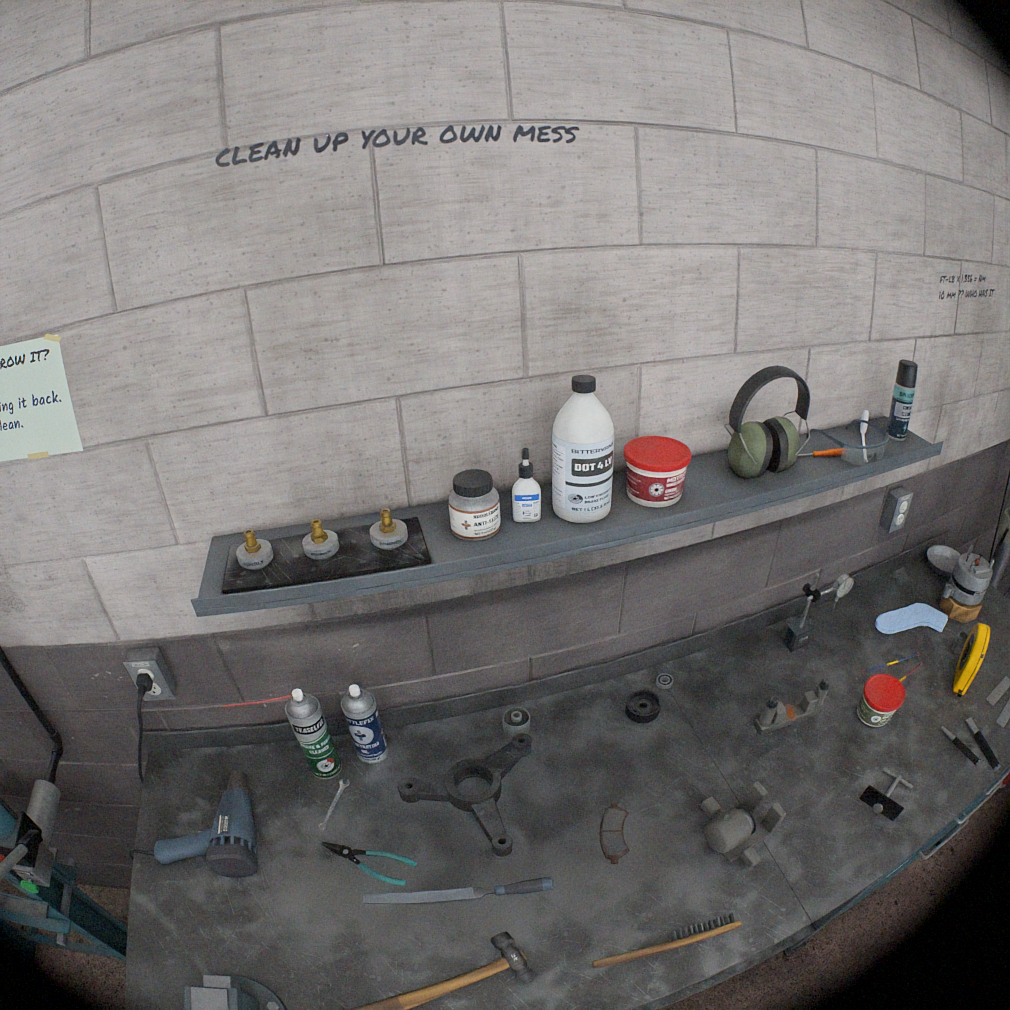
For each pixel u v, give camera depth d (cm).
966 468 135.3
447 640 113.1
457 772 103.1
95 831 124.3
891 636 118.8
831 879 68.0
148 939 66.8
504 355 91.7
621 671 125.5
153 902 74.7
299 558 85.7
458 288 86.0
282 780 105.4
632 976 61.9
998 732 80.0
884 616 123.8
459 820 96.2
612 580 115.4
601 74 75.9
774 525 120.2
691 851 82.7
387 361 88.4
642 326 94.2
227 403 85.8
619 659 123.7
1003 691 88.8
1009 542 137.4
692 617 126.0
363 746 107.1
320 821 96.4
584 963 65.9
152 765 106.1
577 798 98.2
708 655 127.8
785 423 93.4
